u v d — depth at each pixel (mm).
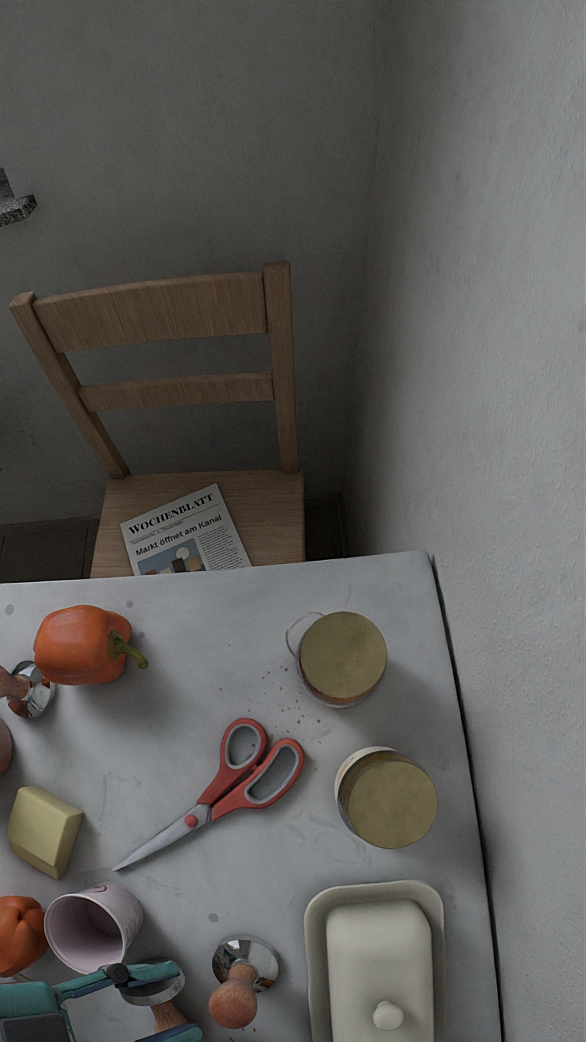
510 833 270
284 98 386
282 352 572
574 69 122
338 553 1238
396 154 390
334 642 301
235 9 282
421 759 349
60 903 229
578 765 195
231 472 821
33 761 326
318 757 349
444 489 399
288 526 772
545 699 234
